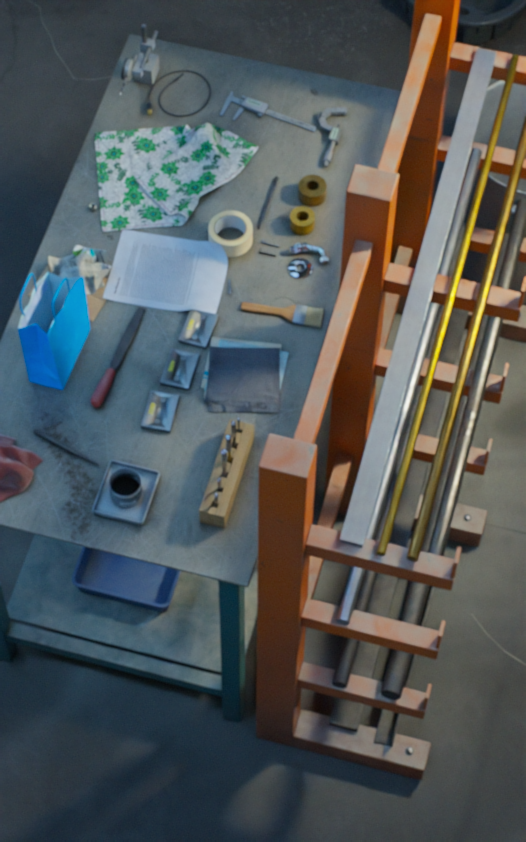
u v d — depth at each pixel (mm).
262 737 4877
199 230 4630
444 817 4784
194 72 4894
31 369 4356
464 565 5159
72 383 4396
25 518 4210
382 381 5468
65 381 4391
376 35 6171
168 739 4891
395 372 4117
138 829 4764
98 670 4991
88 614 4878
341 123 4811
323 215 4656
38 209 5788
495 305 4230
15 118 5977
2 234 5738
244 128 4800
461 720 4922
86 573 4936
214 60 4920
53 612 4880
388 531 3906
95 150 4760
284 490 3704
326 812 4790
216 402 4363
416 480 5184
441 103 4748
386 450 4014
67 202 4673
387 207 4010
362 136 4789
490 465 5324
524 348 5531
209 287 4540
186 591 4914
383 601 4991
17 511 4219
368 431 4883
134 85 4873
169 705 4940
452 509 4326
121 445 4309
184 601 4899
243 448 4241
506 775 4844
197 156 4734
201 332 4458
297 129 4799
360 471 3987
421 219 5174
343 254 4198
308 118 4819
